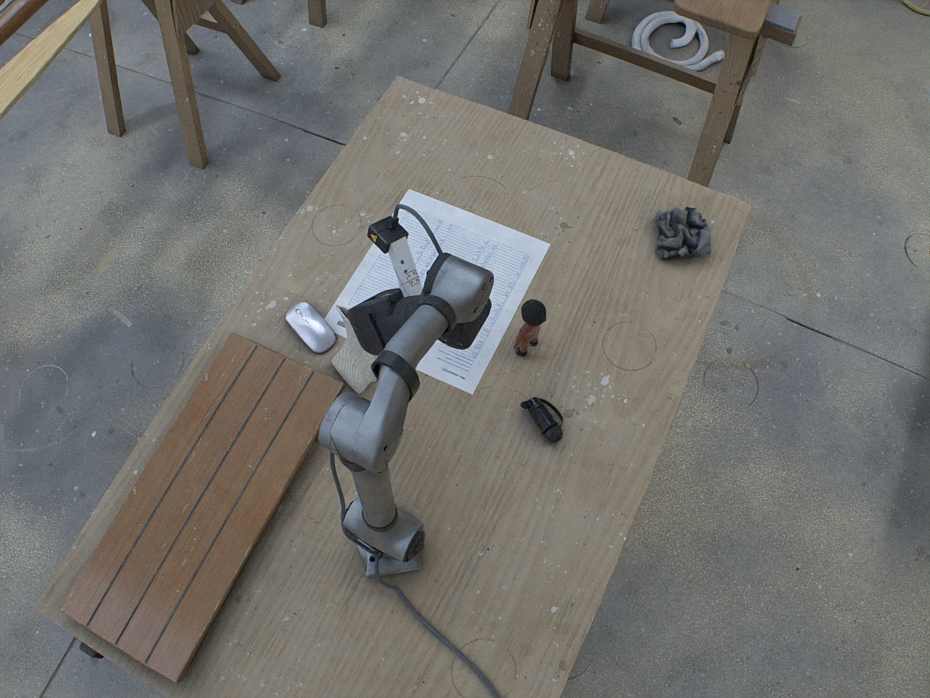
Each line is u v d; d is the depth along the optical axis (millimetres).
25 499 1952
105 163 2480
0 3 1792
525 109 2265
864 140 2499
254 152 2483
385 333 1049
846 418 2036
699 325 1341
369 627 1116
